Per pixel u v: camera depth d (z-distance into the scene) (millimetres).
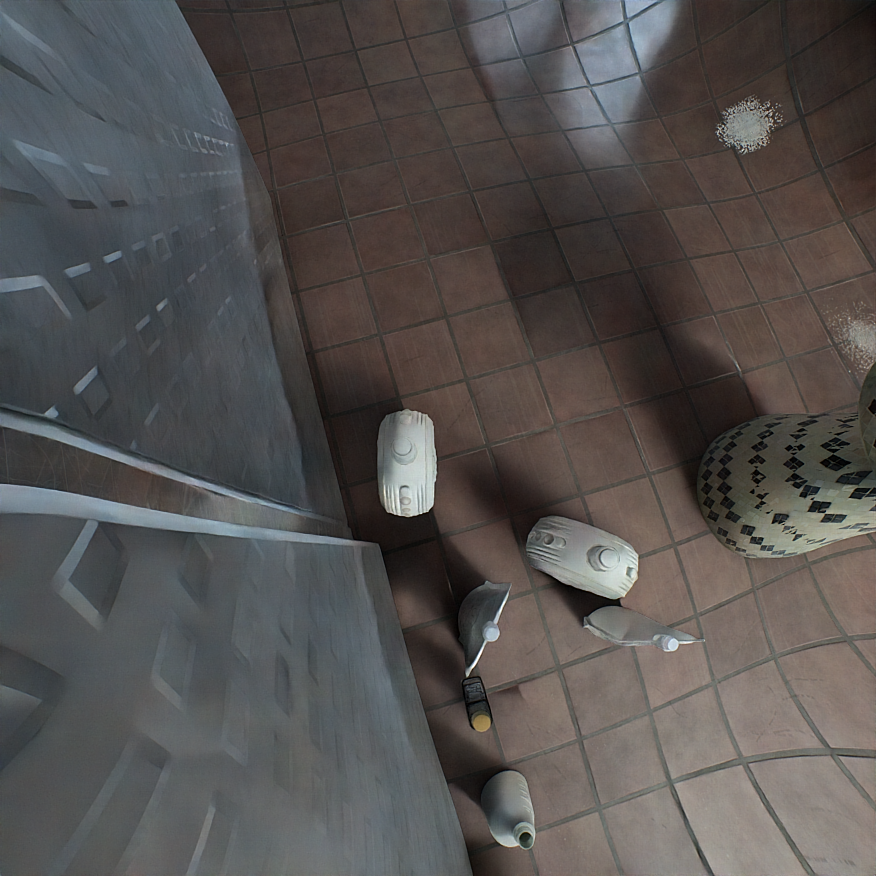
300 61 1221
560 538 762
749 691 883
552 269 1077
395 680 644
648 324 1050
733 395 1018
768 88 1201
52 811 110
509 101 1192
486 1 1268
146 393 298
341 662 397
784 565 938
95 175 295
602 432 997
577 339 1041
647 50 1235
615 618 824
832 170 1149
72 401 215
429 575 932
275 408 632
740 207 1131
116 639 133
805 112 1183
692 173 1151
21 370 189
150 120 420
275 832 188
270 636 263
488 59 1229
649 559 942
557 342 1039
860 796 858
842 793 857
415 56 1229
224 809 159
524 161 1143
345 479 971
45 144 265
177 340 371
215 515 355
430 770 686
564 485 972
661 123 1187
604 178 1137
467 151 1148
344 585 499
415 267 1074
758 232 1115
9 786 104
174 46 604
